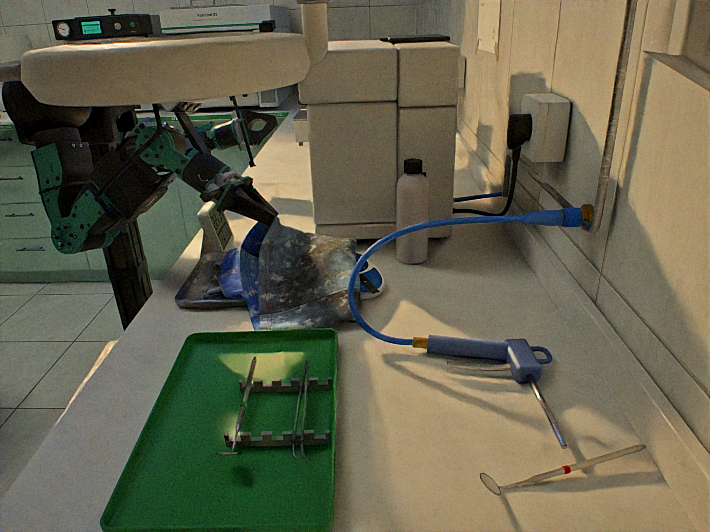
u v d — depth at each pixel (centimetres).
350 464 47.6
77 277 285.4
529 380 55.4
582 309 62.1
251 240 78.5
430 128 83.5
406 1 267.9
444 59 78.9
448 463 47.3
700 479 39.2
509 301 73.2
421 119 82.9
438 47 78.4
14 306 263.1
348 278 73.3
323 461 47.5
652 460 46.4
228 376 59.3
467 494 44.1
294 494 44.2
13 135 245.5
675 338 45.7
